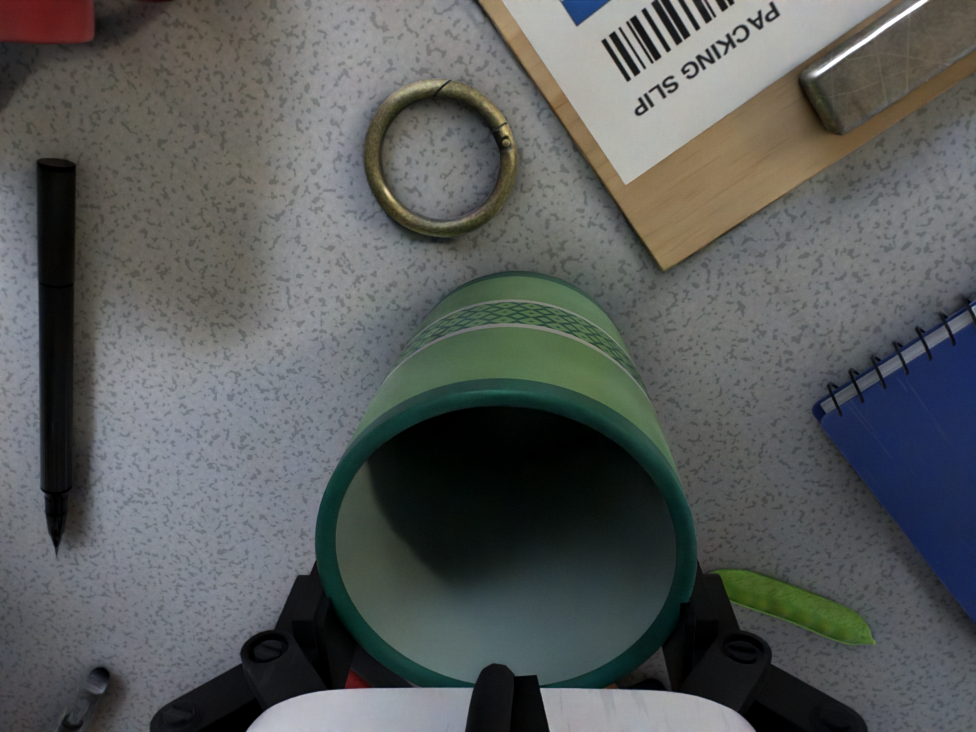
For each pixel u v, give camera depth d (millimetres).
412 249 271
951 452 273
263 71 251
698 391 284
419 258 272
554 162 256
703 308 272
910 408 268
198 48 250
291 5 243
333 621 194
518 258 269
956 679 326
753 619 321
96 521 325
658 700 151
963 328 256
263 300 282
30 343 295
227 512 319
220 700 171
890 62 224
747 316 272
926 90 237
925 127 244
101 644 351
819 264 263
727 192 253
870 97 228
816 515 300
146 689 360
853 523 301
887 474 278
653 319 275
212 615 340
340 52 247
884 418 270
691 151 249
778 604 313
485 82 248
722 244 263
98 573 335
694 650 181
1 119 263
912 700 332
